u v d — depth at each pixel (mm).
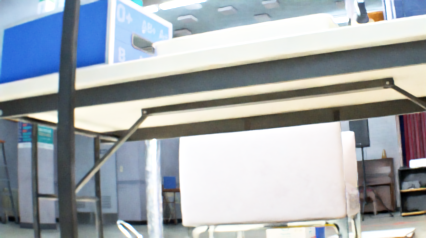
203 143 2158
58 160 1114
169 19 10516
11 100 1394
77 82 1287
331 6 10494
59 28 1395
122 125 1939
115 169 10514
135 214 10170
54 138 11156
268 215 2043
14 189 9741
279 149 2093
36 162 1518
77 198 1703
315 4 10332
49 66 1379
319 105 1772
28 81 1343
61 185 1100
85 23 1364
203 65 1194
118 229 8095
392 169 10832
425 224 5572
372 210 10725
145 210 10354
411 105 1750
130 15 1428
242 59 1170
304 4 10294
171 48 1287
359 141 8523
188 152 2161
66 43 1181
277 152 2091
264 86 1437
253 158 2103
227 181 2100
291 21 1209
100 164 1649
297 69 1164
